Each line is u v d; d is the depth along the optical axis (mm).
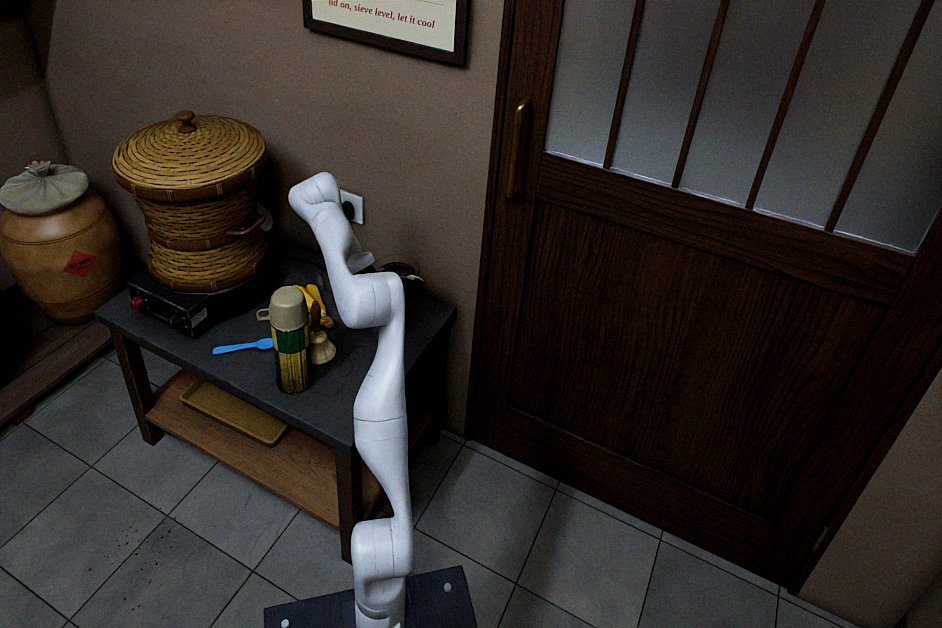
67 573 1678
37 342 2218
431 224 1710
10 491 1854
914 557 1479
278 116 1794
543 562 1751
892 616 1585
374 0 1457
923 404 1306
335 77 1636
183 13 1785
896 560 1506
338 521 1675
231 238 1621
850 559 1566
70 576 1673
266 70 1736
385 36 1482
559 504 1890
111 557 1716
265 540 1770
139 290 1657
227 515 1823
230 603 1636
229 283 1658
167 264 1631
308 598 1653
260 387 1540
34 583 1655
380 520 1152
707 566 1760
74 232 2089
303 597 1655
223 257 1636
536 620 1632
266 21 1659
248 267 1694
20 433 2009
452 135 1548
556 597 1679
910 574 1505
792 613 1671
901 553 1491
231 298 1678
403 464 1132
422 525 1822
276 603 1640
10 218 2075
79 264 2120
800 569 1657
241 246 1666
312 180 1363
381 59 1545
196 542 1757
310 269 1897
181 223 1545
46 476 1896
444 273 1769
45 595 1633
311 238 1964
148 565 1703
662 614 1656
